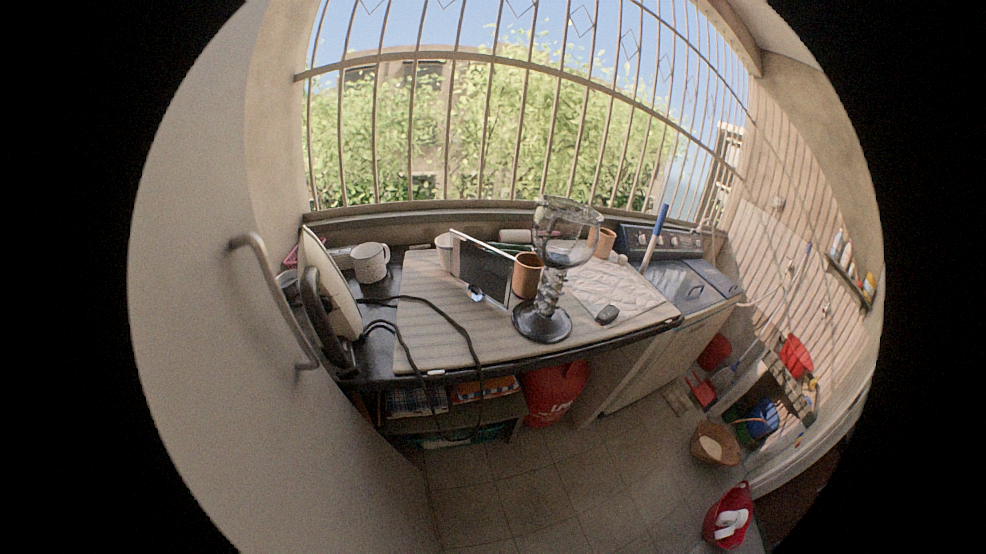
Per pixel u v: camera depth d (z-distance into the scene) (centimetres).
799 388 42.0
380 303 48.2
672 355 81.2
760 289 103.8
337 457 20.7
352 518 15.6
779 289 86.2
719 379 116.3
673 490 66.5
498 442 96.6
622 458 88.7
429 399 36.0
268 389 12.4
